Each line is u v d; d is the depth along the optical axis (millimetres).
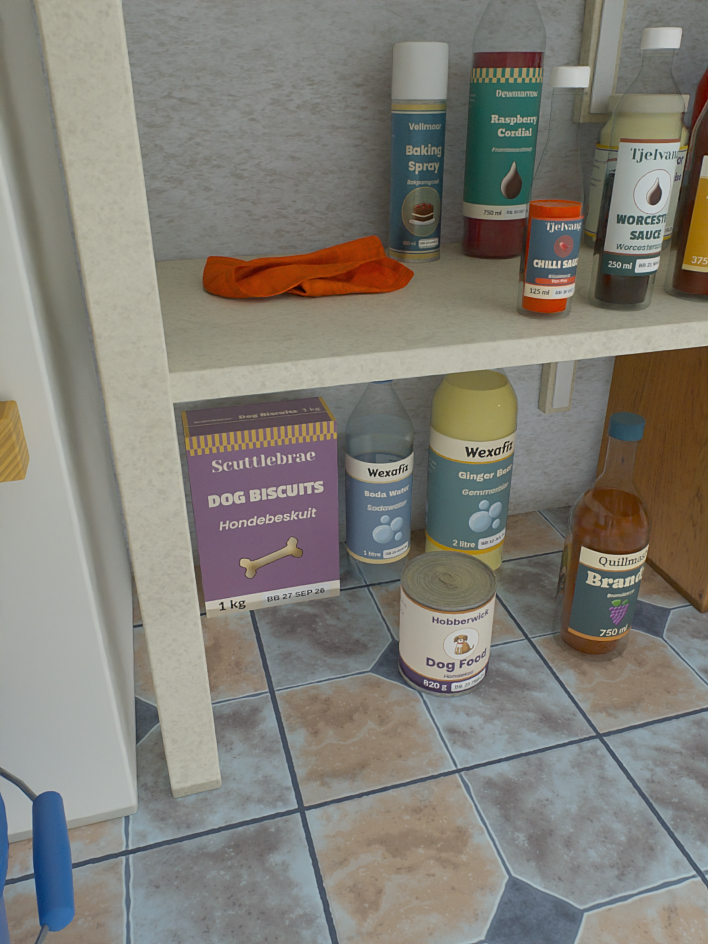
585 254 825
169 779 688
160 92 735
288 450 822
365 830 640
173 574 563
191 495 863
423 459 1015
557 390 993
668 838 633
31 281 454
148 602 568
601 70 819
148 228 450
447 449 873
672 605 912
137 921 572
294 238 835
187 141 761
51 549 518
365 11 753
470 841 631
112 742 610
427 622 740
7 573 517
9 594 525
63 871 422
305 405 857
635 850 623
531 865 611
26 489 494
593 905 582
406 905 582
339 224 842
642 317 608
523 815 653
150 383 492
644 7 828
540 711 760
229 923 570
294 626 879
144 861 616
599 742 724
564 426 1057
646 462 960
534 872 606
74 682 573
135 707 766
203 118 756
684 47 861
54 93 406
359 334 570
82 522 541
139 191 439
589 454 1092
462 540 918
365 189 832
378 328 584
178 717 627
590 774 691
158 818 651
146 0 699
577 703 770
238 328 585
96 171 428
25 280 438
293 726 743
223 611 896
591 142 881
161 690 609
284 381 521
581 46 823
